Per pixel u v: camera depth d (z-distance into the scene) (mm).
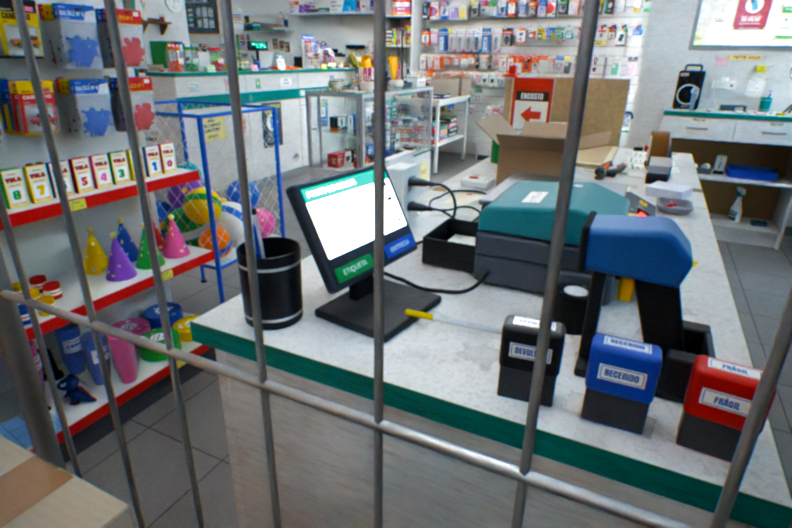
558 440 477
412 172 1024
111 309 2068
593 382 477
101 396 1735
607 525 503
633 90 5798
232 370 359
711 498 429
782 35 5188
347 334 641
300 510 725
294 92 5151
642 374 454
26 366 504
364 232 669
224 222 2262
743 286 2985
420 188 4404
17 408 1671
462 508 583
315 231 605
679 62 3818
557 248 224
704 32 5463
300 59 5716
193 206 2129
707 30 5446
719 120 3457
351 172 679
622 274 522
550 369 496
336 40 7369
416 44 6457
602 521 504
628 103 5864
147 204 342
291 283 636
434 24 6539
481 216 747
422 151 4306
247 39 7958
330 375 584
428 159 4449
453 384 547
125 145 1993
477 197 1274
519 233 730
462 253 818
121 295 1733
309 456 675
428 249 843
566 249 708
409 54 6880
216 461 1641
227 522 1429
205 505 1481
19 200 1476
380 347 291
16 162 1658
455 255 825
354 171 684
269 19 7743
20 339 494
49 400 1711
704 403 439
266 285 620
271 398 670
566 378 560
